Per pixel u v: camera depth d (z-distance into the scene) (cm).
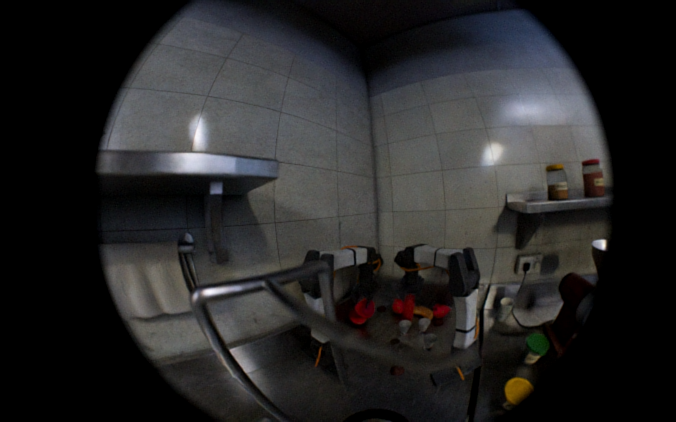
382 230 95.6
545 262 31.7
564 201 17.1
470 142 61.9
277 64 44.1
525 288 36.2
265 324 38.0
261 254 43.1
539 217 27.0
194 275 23.9
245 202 40.4
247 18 23.8
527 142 39.6
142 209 12.9
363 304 60.2
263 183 25.0
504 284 46.1
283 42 43.2
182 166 10.8
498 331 30.5
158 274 11.9
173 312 11.9
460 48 50.8
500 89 43.4
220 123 31.7
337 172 72.4
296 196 55.4
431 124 74.6
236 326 29.4
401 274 87.1
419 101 77.1
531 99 31.4
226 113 32.7
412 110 80.7
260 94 41.3
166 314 12.2
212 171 14.5
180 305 14.3
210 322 8.8
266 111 44.5
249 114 39.5
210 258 29.0
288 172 53.0
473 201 63.1
